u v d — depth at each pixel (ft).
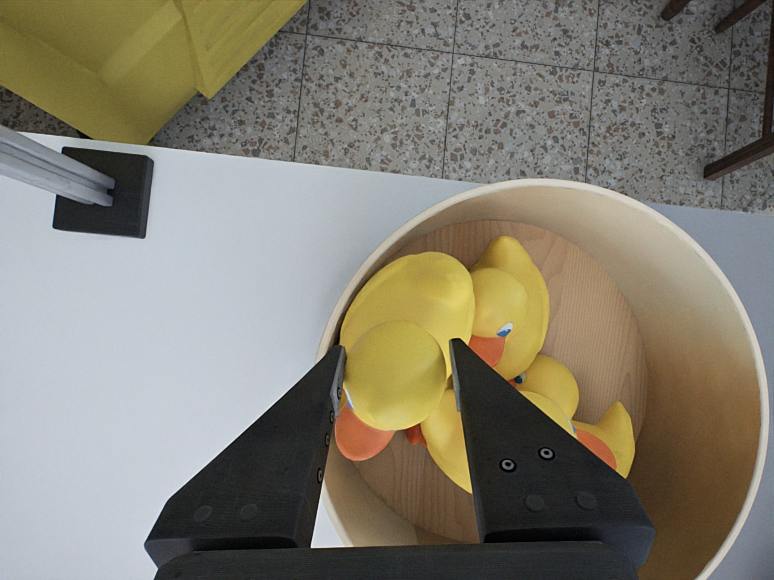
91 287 1.004
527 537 0.327
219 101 3.604
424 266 0.621
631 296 1.025
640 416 1.044
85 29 2.081
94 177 0.905
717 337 0.819
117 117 2.565
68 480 0.988
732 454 0.792
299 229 1.040
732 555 1.085
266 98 3.631
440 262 0.600
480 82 3.757
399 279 0.654
